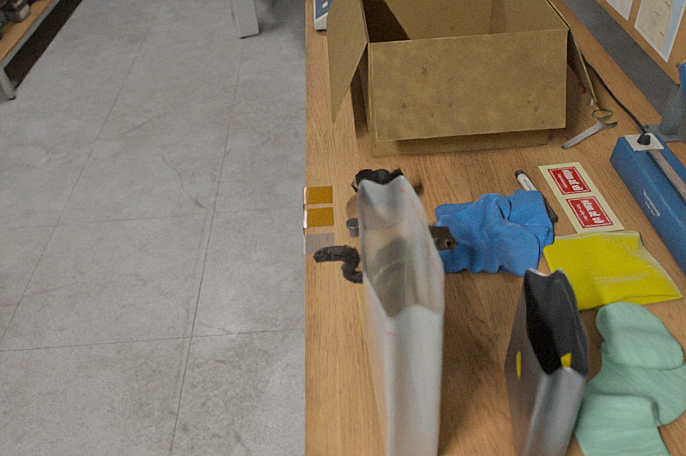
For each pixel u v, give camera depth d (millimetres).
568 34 1044
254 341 1853
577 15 3520
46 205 2429
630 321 812
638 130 1165
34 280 2108
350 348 815
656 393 729
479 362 786
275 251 2151
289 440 1598
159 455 1587
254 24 3507
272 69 3218
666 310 834
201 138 2742
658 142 1034
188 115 2903
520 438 647
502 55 1006
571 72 1354
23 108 3047
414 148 1138
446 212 1013
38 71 3358
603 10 3552
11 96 3105
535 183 1061
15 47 3169
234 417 1659
